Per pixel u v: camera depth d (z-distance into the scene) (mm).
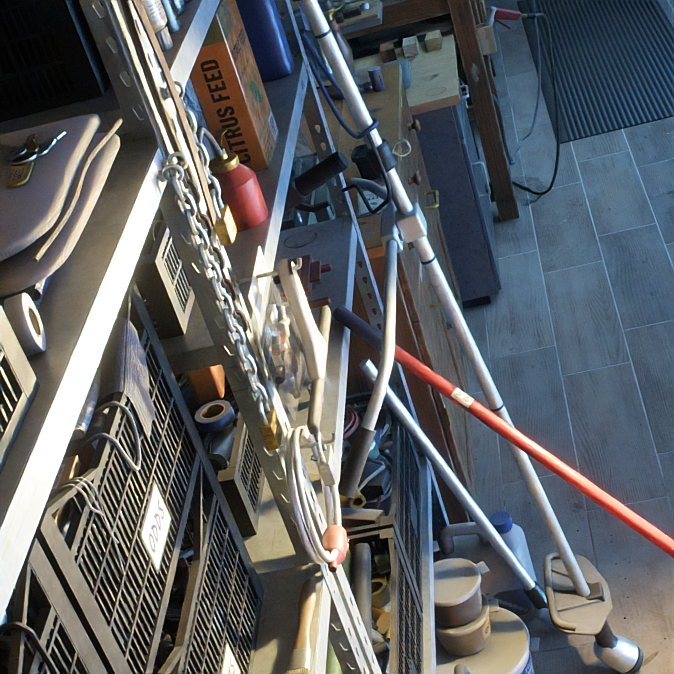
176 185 1299
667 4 5878
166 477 1433
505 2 6542
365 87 3430
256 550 1728
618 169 4618
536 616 2797
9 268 1057
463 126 3885
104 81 1441
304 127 3345
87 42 1413
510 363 3759
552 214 4468
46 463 901
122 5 1258
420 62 3993
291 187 2319
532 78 5576
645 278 3947
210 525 1493
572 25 5986
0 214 1099
